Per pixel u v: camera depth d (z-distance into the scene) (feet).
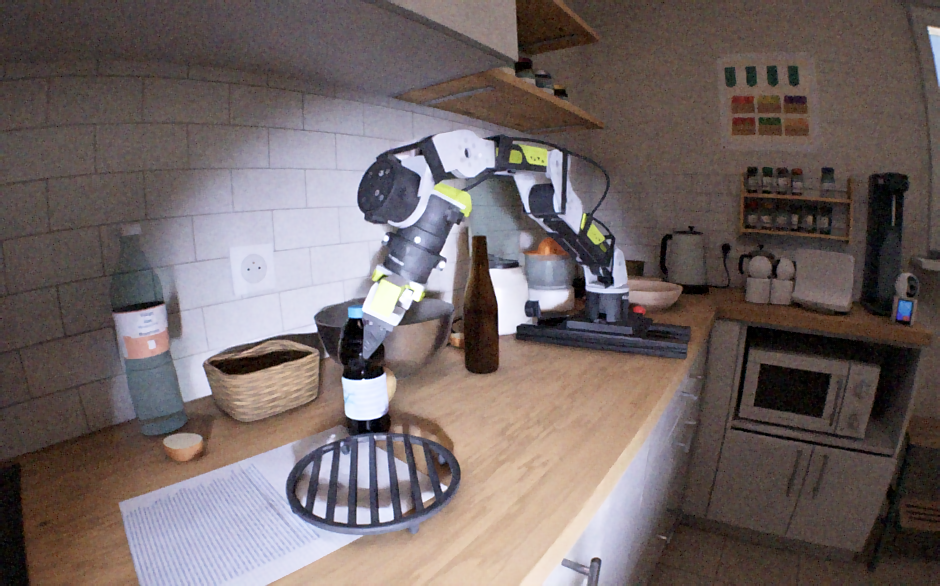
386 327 1.491
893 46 3.093
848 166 3.949
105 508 1.159
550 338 3.015
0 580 0.681
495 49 2.128
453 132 1.474
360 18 1.643
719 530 4.683
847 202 3.893
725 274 5.215
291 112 2.366
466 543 1.139
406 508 1.300
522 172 2.157
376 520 1.157
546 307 3.885
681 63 4.909
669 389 2.194
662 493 3.168
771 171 4.449
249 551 1.069
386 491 1.391
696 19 4.602
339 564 1.050
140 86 1.645
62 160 1.426
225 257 2.198
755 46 4.256
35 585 0.742
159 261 1.905
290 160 2.425
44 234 1.420
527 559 1.066
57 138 1.381
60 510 1.091
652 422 1.938
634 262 5.846
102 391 1.723
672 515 4.200
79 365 1.622
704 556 4.380
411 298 1.780
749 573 3.964
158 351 1.671
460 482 1.375
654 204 5.612
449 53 2.153
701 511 4.623
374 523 1.142
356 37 1.848
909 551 3.392
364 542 1.142
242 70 2.058
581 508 1.268
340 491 1.385
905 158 3.437
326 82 2.489
